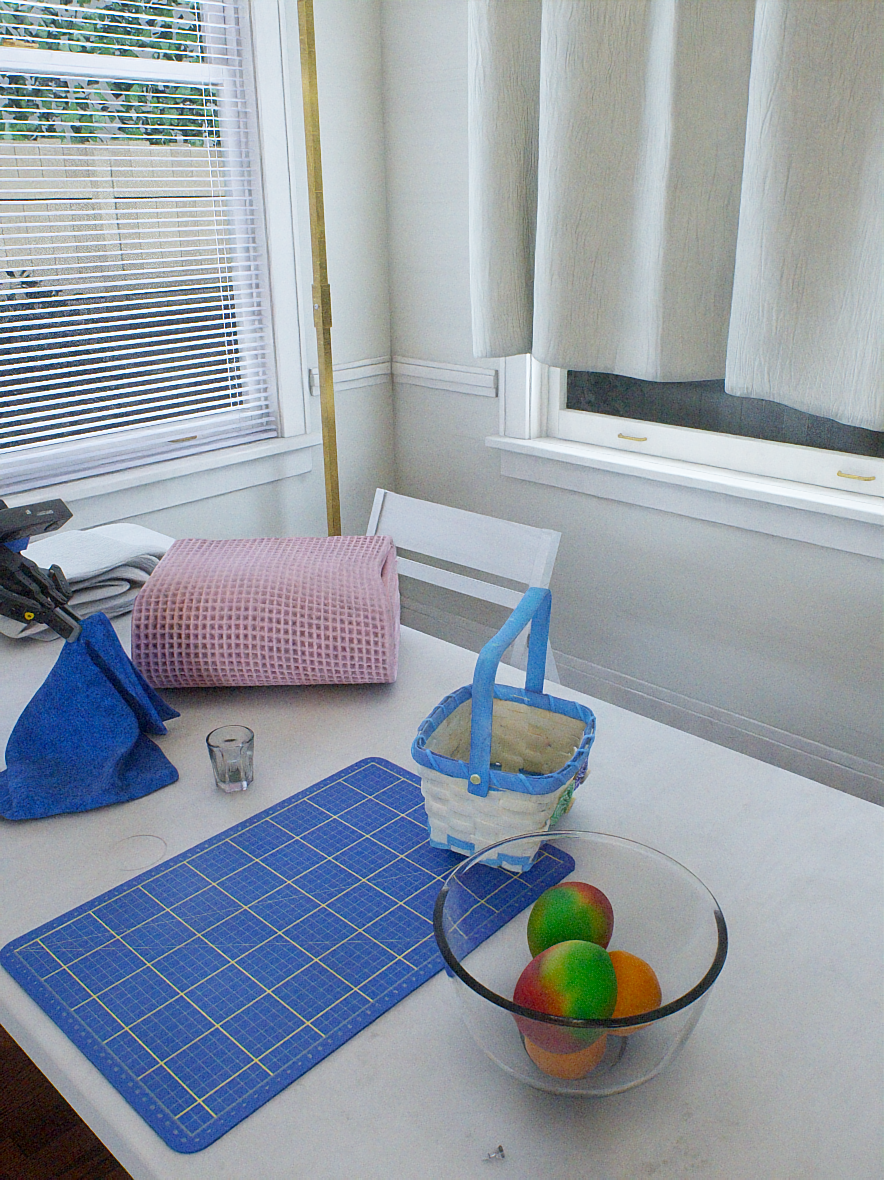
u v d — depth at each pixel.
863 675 2.101
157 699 1.203
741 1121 0.712
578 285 1.815
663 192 1.658
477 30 1.787
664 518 2.332
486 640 2.834
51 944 0.887
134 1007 0.817
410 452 2.857
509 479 2.628
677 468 2.259
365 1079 0.750
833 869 0.973
